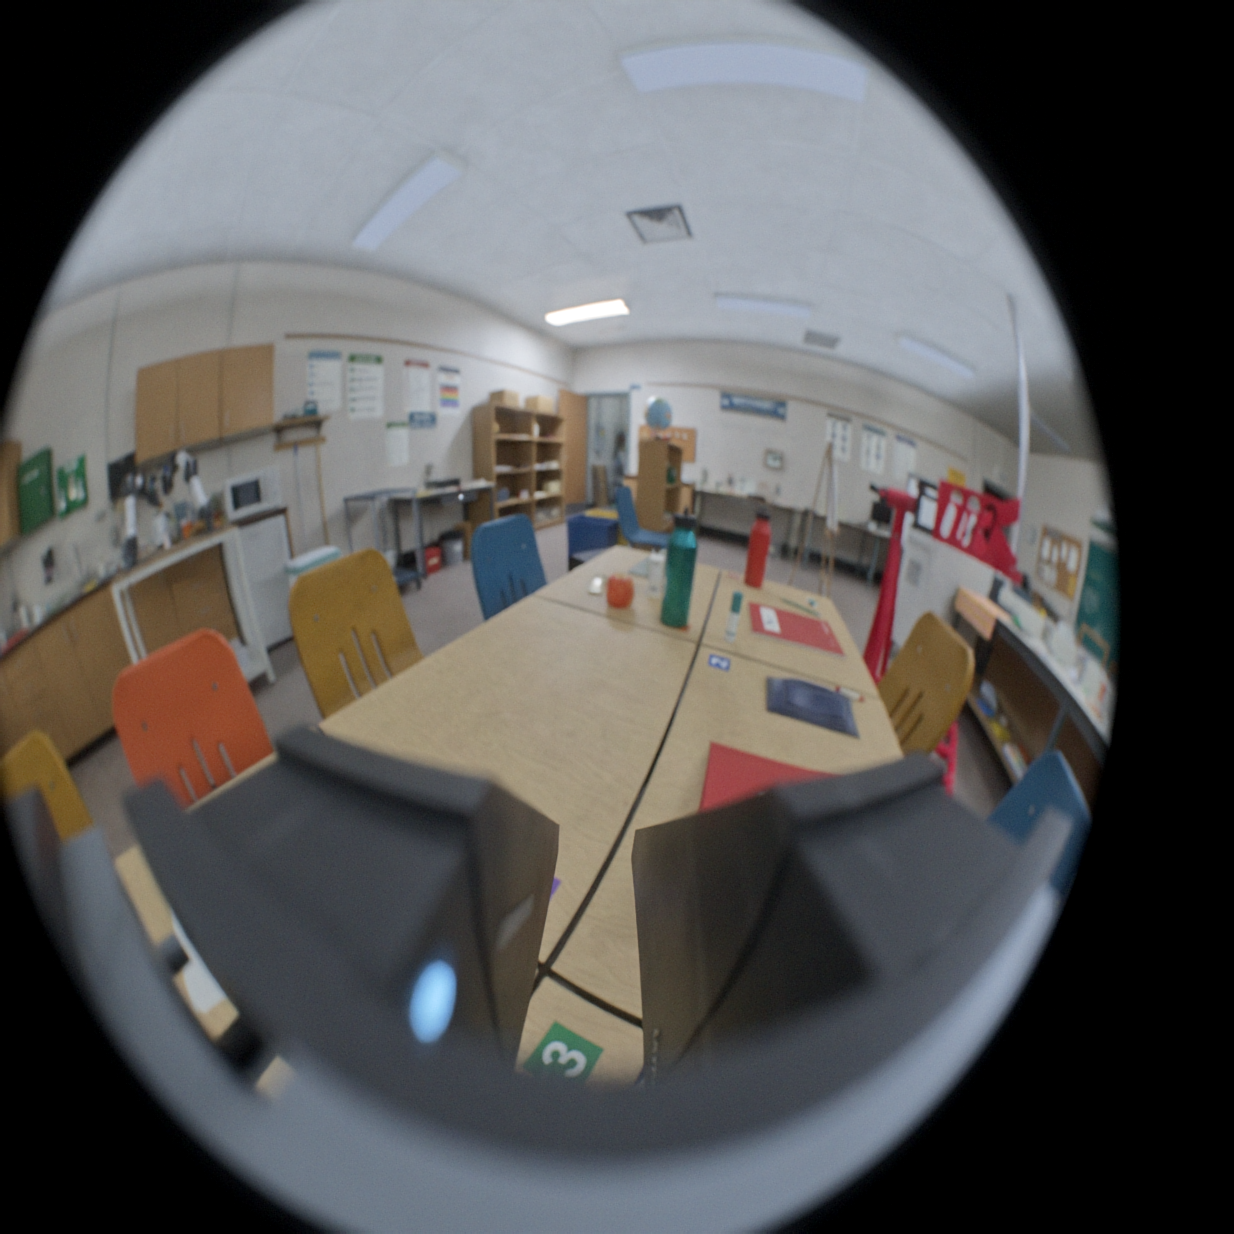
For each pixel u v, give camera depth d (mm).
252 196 571
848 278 1312
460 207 1561
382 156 838
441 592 2918
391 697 497
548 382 5108
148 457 912
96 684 596
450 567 3560
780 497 4316
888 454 2931
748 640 657
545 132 891
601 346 5199
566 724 459
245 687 520
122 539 922
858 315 1717
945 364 1183
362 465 2849
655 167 1091
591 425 6609
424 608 2615
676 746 413
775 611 774
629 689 527
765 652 610
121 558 930
